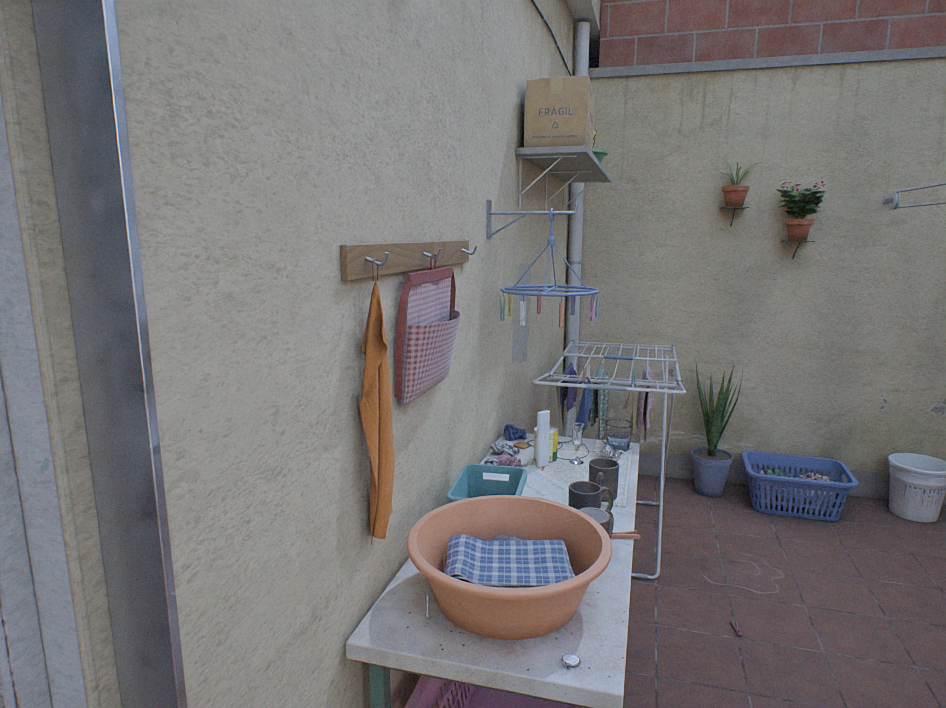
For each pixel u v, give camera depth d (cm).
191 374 71.2
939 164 324.0
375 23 111.3
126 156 51.8
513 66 215.9
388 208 121.2
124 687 63.2
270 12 81.6
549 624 111.7
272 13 82.0
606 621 117.2
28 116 51.1
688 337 373.8
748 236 354.5
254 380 82.7
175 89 66.4
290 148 87.8
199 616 74.8
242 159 77.8
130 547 59.3
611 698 99.1
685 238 363.6
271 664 90.5
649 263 371.6
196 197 70.3
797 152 340.1
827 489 327.9
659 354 380.3
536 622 109.8
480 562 123.3
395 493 133.0
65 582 58.4
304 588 98.4
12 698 57.8
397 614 119.1
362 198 110.2
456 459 175.7
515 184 229.5
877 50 320.0
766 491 338.2
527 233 256.6
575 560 130.0
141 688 62.5
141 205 62.9
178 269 68.3
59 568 58.2
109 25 49.5
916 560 294.4
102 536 59.9
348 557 112.9
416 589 127.4
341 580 110.7
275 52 83.1
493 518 139.9
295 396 92.7
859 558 295.9
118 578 60.5
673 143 355.6
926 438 350.2
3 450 55.7
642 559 294.2
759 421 372.3
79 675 60.3
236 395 79.2
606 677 102.4
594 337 388.8
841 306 348.8
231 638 81.0
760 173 346.8
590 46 400.5
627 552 142.5
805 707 202.8
